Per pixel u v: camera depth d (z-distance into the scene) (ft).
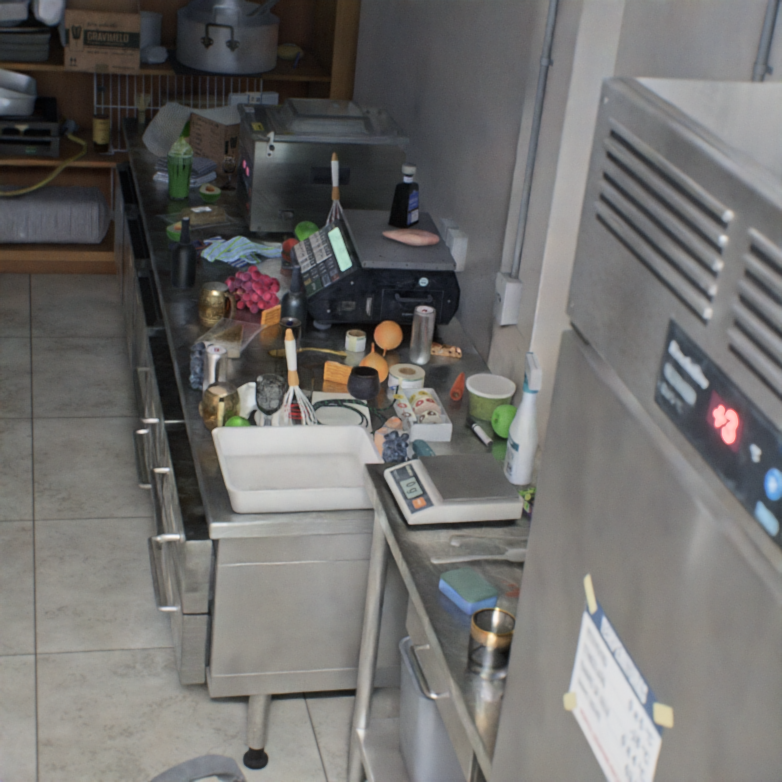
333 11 19.292
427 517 9.242
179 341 12.739
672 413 4.403
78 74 20.205
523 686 5.752
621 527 4.787
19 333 18.071
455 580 8.555
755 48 8.830
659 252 4.491
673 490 4.399
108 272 20.061
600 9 10.725
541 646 5.546
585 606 5.103
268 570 10.392
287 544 10.331
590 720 5.063
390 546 9.242
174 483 10.953
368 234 13.584
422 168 16.259
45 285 19.518
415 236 13.377
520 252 11.963
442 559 8.916
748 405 3.938
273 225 15.266
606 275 4.908
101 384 17.021
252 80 20.770
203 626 10.527
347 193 15.290
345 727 11.854
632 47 10.616
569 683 5.261
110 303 19.184
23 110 19.051
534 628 5.621
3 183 20.638
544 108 11.473
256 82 20.795
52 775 11.016
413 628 9.015
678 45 9.869
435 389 12.361
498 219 13.661
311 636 10.724
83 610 12.958
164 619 12.954
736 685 4.017
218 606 10.432
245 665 10.709
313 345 12.937
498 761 6.068
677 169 4.367
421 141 16.290
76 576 13.426
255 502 10.191
